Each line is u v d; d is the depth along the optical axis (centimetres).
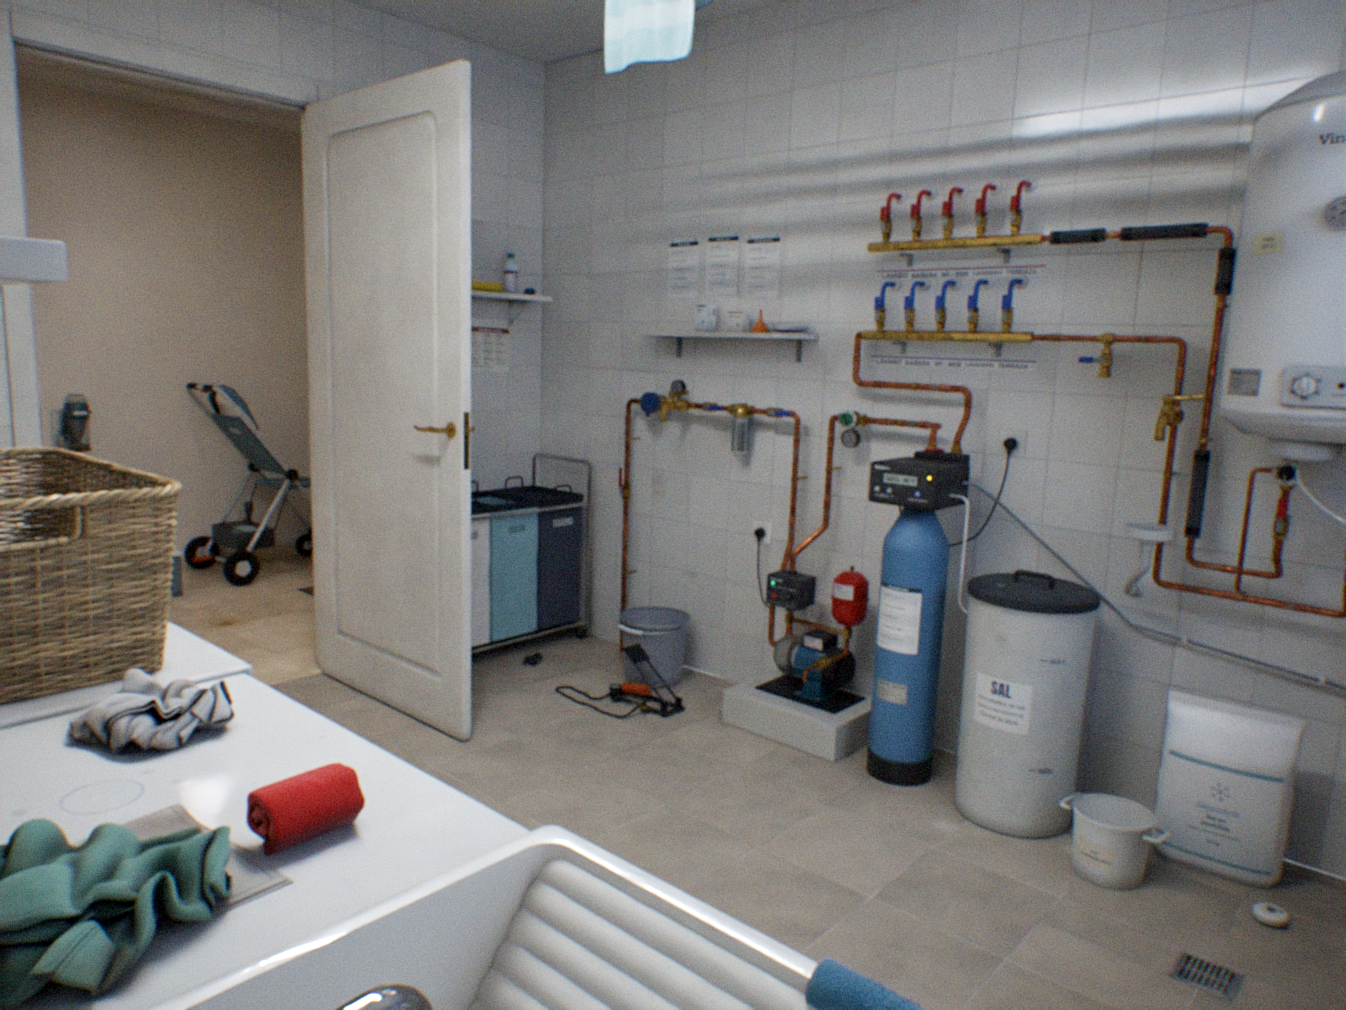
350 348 331.1
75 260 463.3
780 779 290.2
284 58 328.3
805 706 318.3
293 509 555.0
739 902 224.7
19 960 62.4
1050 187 275.8
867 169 314.2
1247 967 206.5
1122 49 259.6
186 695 107.3
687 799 275.3
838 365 328.9
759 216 344.8
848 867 241.6
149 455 500.4
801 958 65.1
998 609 253.8
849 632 315.6
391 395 316.7
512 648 406.9
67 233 459.3
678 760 301.3
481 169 394.5
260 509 549.2
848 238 321.5
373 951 68.3
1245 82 241.4
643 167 379.8
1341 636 239.3
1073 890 234.5
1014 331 286.9
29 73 438.5
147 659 123.2
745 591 366.3
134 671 109.2
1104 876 235.3
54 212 454.2
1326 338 196.9
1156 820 252.1
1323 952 212.8
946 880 237.1
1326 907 230.6
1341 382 195.2
